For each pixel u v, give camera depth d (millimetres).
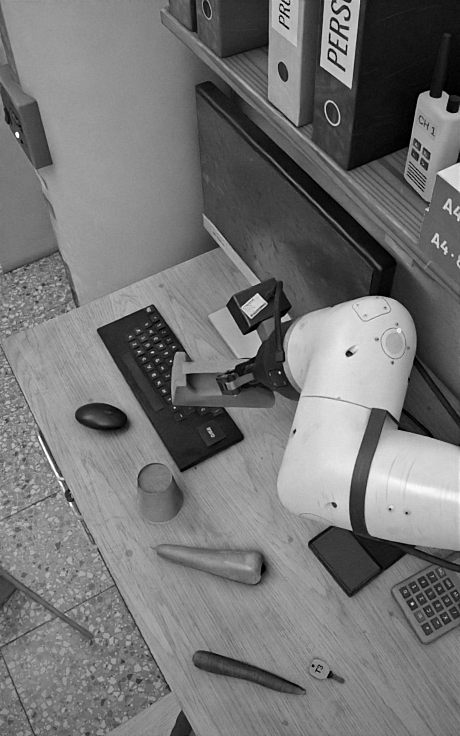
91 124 1362
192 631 1053
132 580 1102
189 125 1436
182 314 1461
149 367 1349
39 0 1178
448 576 1099
